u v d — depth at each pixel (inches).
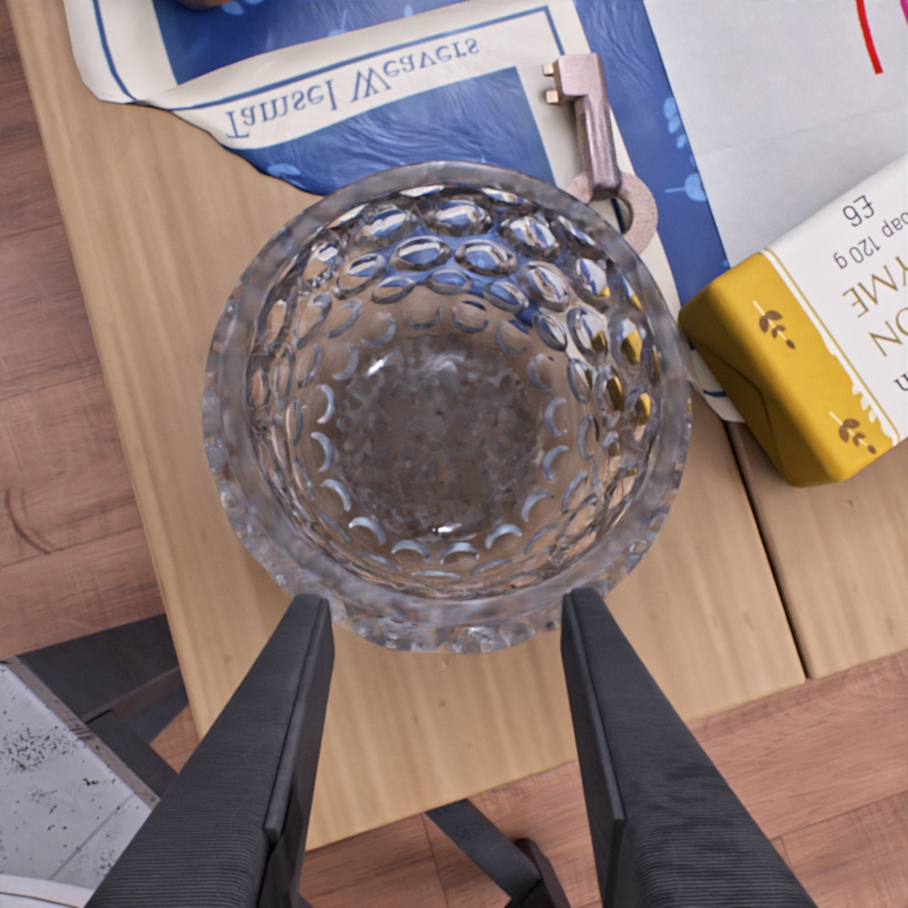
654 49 9.03
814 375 7.63
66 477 37.92
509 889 32.31
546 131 8.82
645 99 8.96
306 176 8.57
